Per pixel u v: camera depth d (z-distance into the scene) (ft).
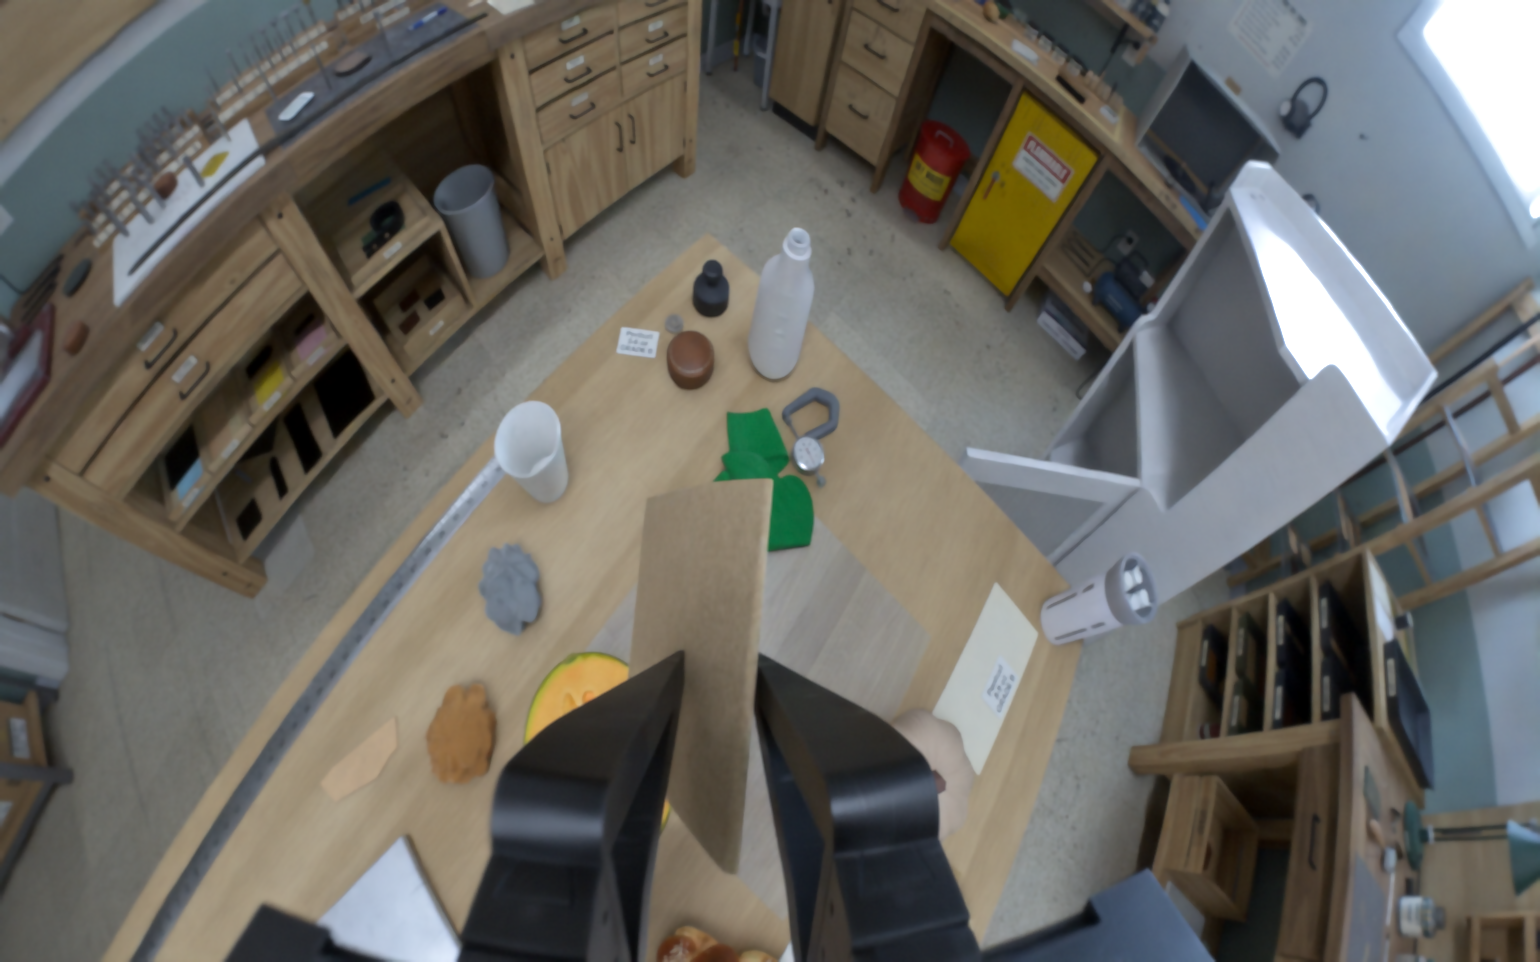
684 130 6.308
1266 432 1.428
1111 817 4.333
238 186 2.129
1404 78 2.210
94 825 2.166
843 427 2.095
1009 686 1.758
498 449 1.498
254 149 2.232
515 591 1.503
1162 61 4.553
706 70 8.388
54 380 1.335
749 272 2.362
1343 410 1.069
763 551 0.384
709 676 0.415
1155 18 4.075
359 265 3.587
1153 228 5.929
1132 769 4.570
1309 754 2.421
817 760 0.233
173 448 2.787
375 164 4.156
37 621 2.258
